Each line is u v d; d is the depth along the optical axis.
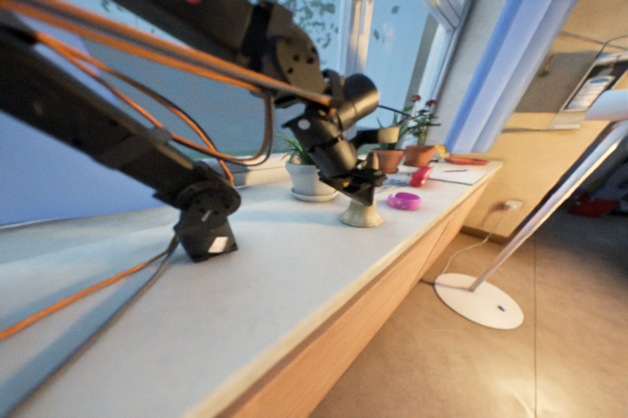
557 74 0.957
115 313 0.161
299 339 0.167
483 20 0.928
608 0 0.798
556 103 0.996
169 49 0.109
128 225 0.321
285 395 0.246
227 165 0.509
